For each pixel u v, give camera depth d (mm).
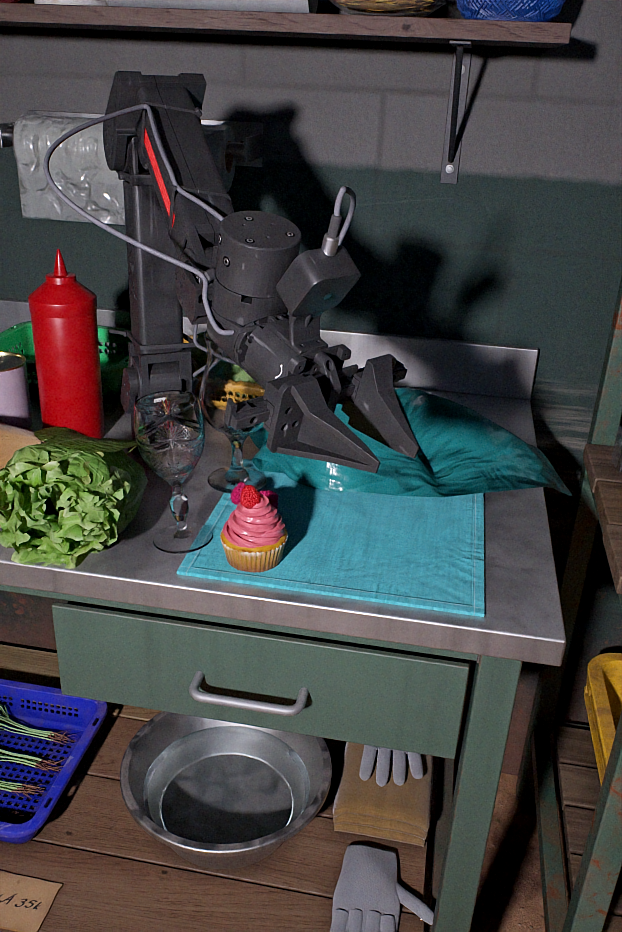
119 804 1327
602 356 1246
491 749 839
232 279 632
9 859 1227
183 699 884
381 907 1163
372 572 820
